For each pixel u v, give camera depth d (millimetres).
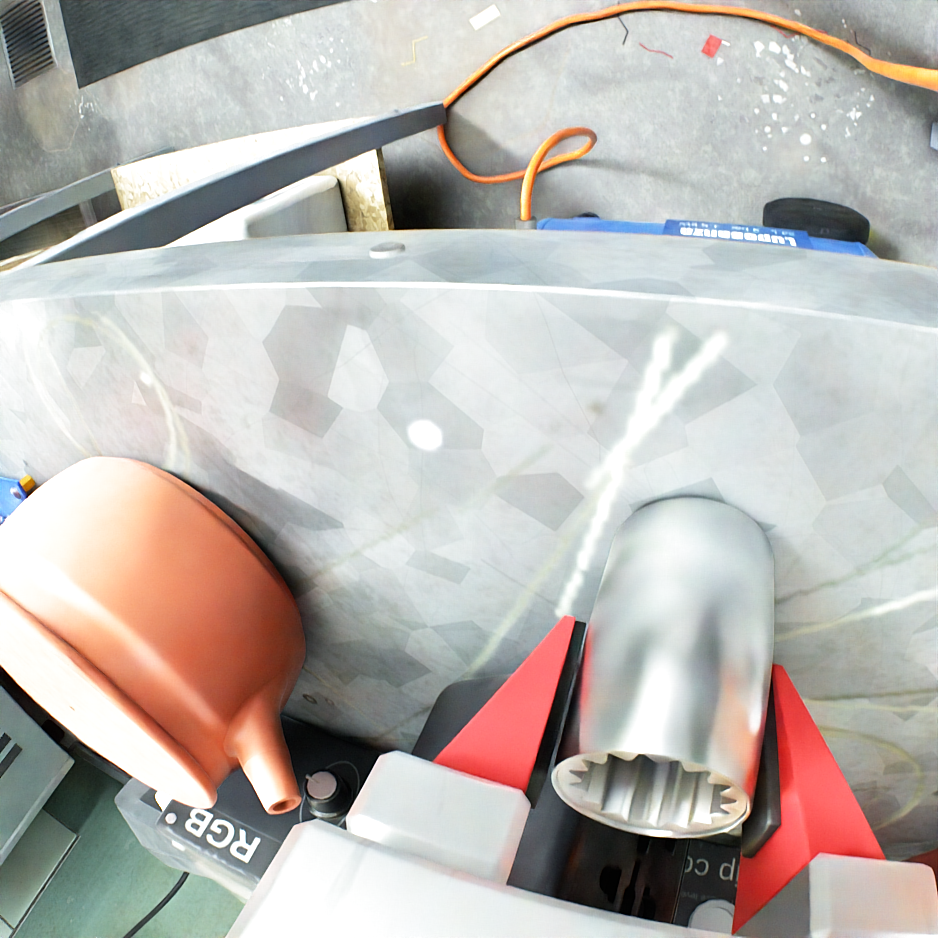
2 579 116
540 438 105
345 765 200
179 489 145
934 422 77
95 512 130
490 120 839
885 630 102
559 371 96
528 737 75
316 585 159
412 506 127
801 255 94
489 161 880
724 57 671
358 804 59
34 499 136
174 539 134
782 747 78
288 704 220
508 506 118
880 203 702
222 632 134
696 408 91
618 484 105
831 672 114
